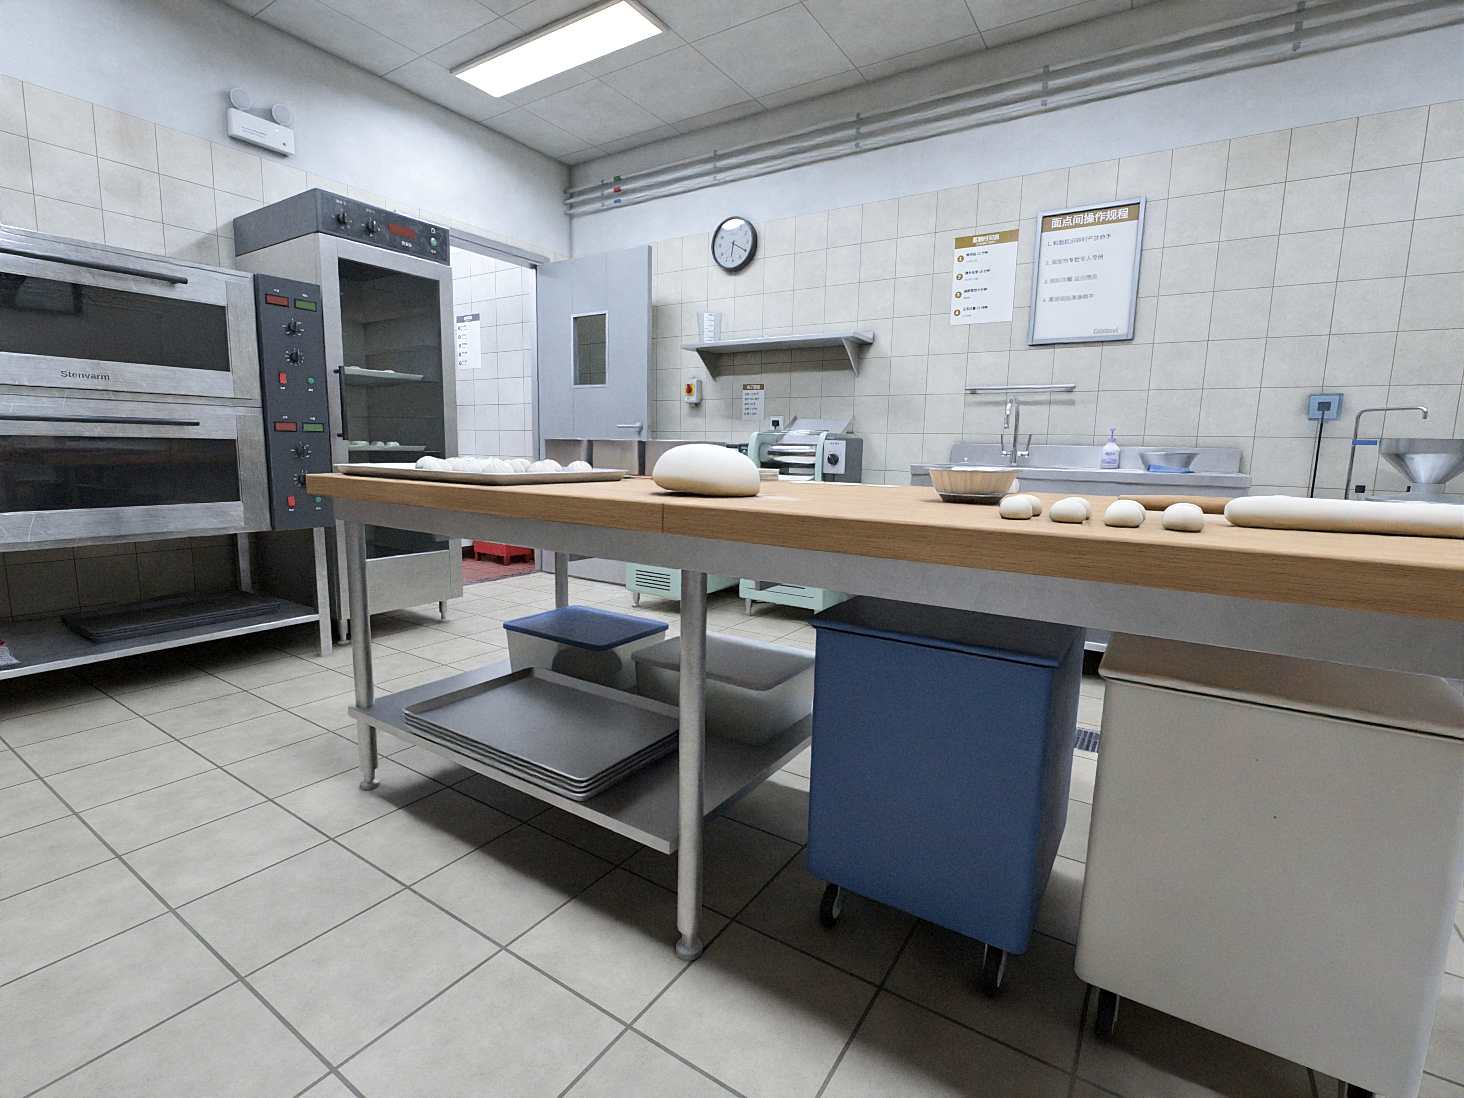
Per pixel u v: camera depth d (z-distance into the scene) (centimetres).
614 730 155.3
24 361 197.8
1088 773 195.3
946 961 121.7
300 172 329.0
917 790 115.4
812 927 129.8
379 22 308.7
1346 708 82.9
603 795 133.1
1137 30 287.3
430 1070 98.0
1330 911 86.4
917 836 116.3
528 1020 107.1
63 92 257.3
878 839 120.4
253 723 216.1
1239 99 271.6
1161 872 96.5
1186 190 284.4
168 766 186.4
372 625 334.1
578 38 314.6
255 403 252.5
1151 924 98.0
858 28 306.4
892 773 117.6
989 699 107.2
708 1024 107.3
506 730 153.9
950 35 309.7
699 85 358.6
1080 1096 96.2
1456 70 238.0
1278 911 89.4
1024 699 104.3
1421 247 248.0
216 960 117.5
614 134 417.7
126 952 118.6
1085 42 297.9
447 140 390.9
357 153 350.2
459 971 116.8
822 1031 106.4
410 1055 100.3
